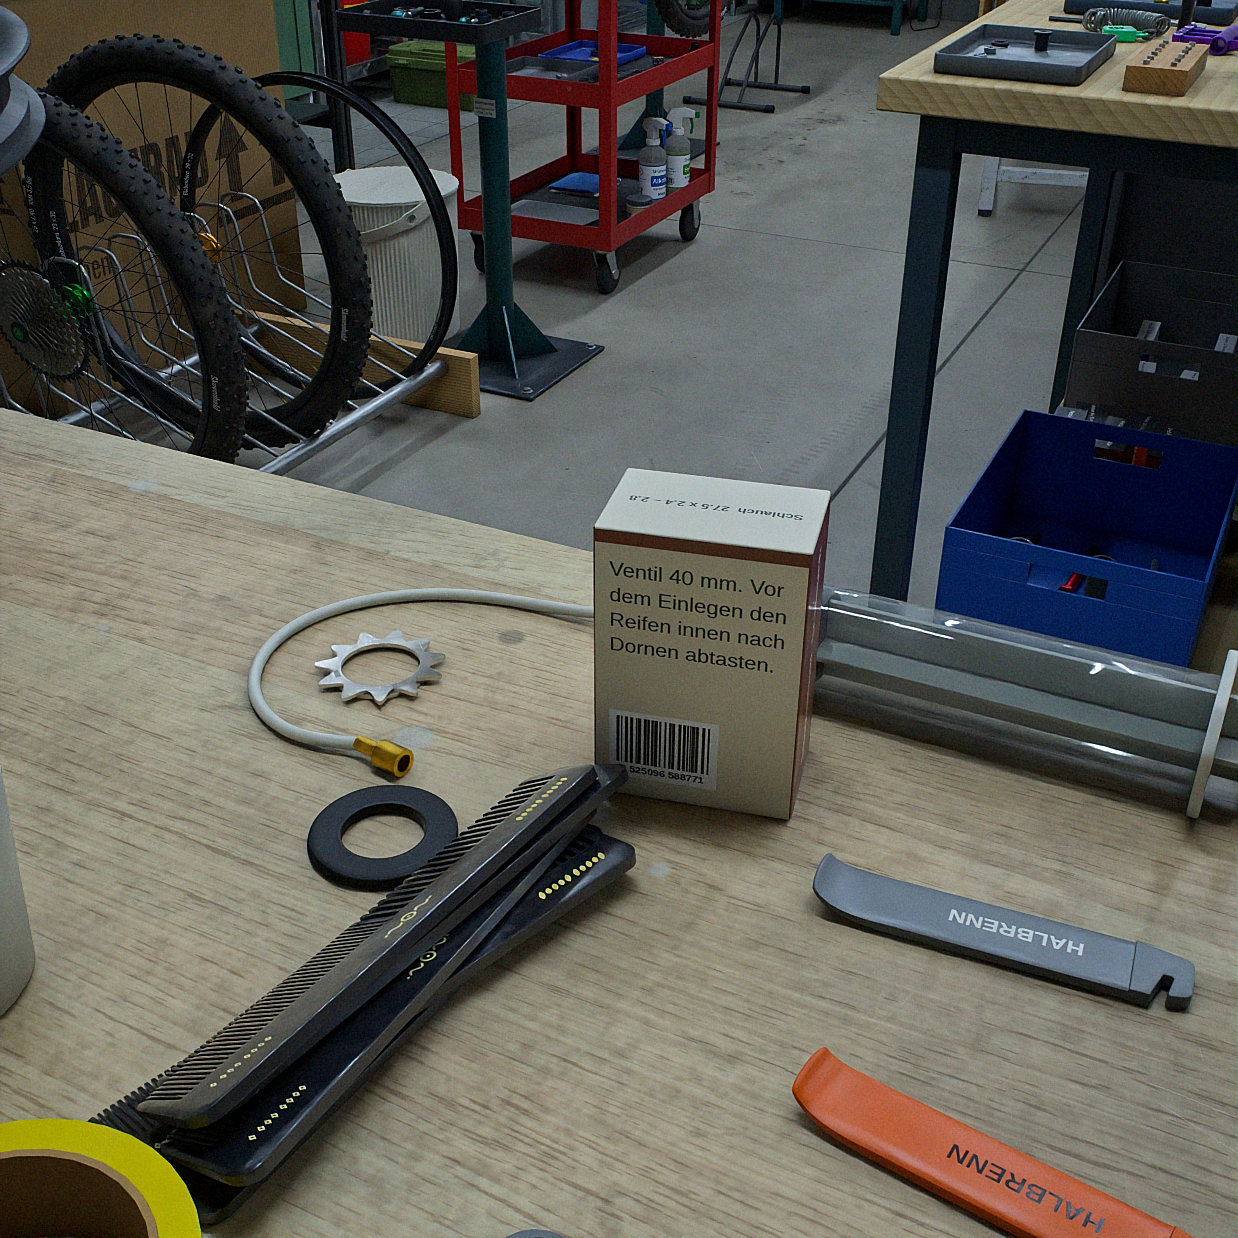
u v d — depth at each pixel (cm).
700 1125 39.4
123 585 64.0
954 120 151.3
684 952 44.9
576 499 267.2
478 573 65.0
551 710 56.0
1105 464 203.9
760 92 568.4
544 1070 41.0
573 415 300.0
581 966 44.4
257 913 46.3
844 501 267.1
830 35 675.5
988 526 200.4
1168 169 144.3
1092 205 259.6
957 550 175.9
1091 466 204.9
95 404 274.7
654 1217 36.9
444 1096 40.2
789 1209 37.1
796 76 595.0
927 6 706.6
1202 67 150.6
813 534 45.9
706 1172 38.1
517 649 59.7
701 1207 37.2
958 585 178.1
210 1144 36.8
